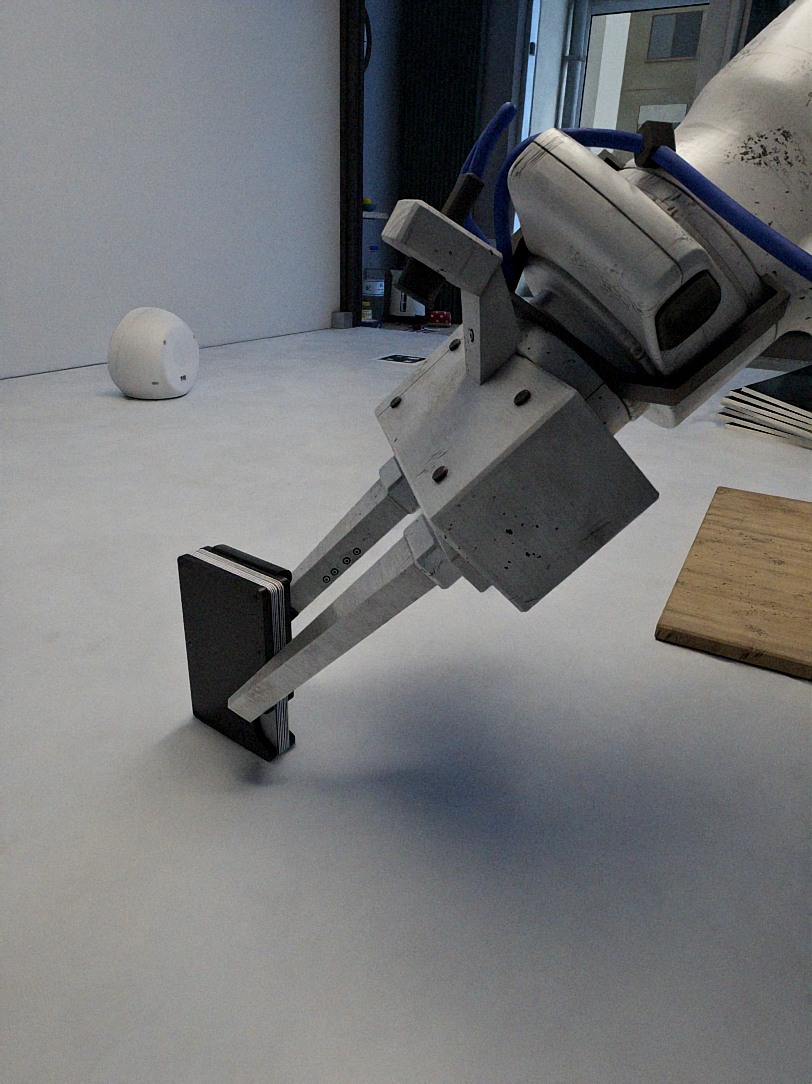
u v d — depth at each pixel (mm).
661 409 268
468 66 2736
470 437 245
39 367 1090
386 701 361
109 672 375
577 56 4212
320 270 1653
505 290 253
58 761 312
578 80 4283
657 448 826
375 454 761
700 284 204
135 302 1219
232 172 1349
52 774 304
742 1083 202
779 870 272
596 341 251
